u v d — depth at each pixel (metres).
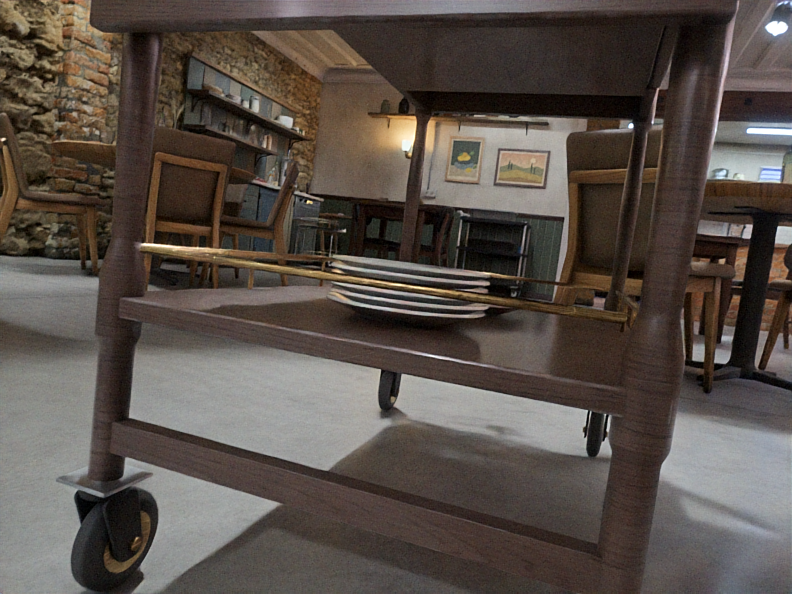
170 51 5.150
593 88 0.949
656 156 1.709
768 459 1.309
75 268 3.726
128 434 0.524
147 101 0.512
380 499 0.442
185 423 1.072
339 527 0.750
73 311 2.120
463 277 0.545
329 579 0.632
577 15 0.345
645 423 0.368
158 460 0.514
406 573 0.662
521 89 1.002
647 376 0.367
